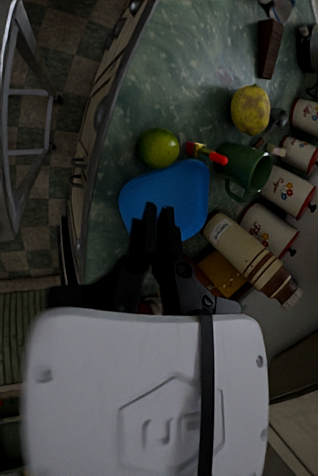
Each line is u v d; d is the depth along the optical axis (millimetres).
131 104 158
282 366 368
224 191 369
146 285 450
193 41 122
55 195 931
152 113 179
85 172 410
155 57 125
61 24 299
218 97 200
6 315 803
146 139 165
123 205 250
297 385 222
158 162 180
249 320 60
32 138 634
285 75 210
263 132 305
